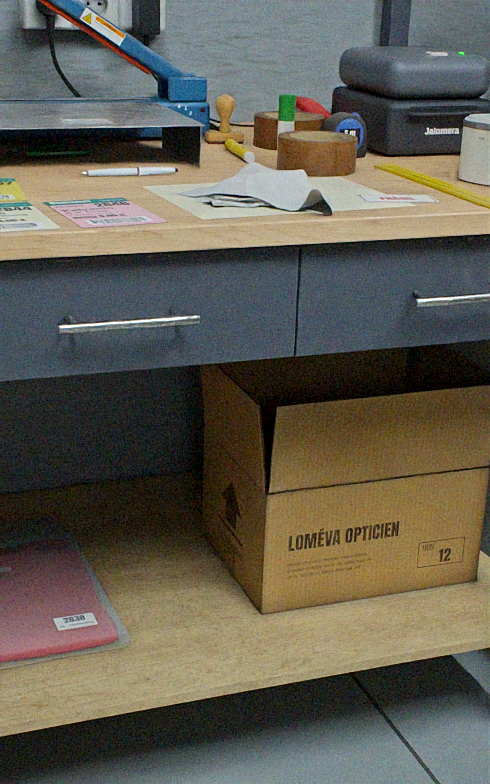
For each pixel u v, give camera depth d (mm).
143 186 1628
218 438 2041
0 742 1960
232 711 2056
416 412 1879
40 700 1697
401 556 1980
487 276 1604
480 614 1952
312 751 1962
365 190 1651
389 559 1974
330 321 1547
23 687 1724
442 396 1883
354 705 2083
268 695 2102
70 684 1734
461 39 2332
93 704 1691
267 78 2227
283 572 1912
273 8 2187
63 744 1960
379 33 2271
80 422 2333
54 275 1403
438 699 2108
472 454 1955
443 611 1956
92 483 2369
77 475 2369
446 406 1894
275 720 2036
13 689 1719
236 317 1500
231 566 2036
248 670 1781
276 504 1864
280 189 1563
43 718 1660
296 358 2135
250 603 1960
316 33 2230
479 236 1579
